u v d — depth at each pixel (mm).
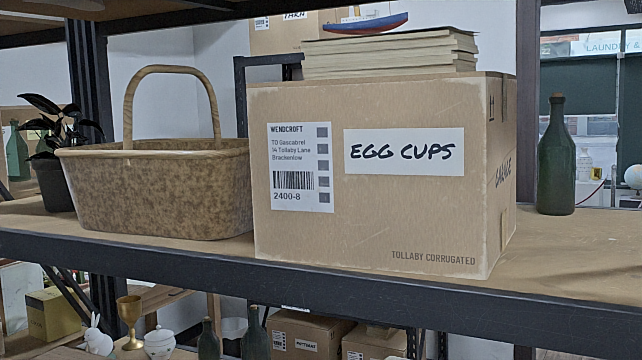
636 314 599
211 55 4395
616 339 612
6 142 3155
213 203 966
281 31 3398
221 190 963
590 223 1009
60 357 1548
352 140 775
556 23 7386
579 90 7425
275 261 843
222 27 4310
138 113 4008
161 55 4179
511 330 666
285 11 1416
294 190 825
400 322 734
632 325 603
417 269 762
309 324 3623
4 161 1672
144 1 1424
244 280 850
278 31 3408
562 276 729
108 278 1869
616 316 609
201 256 887
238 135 3599
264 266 829
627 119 7206
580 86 7413
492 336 678
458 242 733
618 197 7305
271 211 846
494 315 673
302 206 823
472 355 3694
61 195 1291
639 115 7136
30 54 3296
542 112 7673
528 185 3360
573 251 839
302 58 3303
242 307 4580
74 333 1904
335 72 867
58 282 1754
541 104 7666
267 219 851
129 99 1008
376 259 785
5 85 3174
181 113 4377
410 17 3596
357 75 850
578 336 630
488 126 710
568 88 7485
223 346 3942
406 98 738
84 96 1792
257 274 837
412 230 758
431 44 795
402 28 3630
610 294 659
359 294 758
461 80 704
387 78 744
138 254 954
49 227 1151
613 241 885
